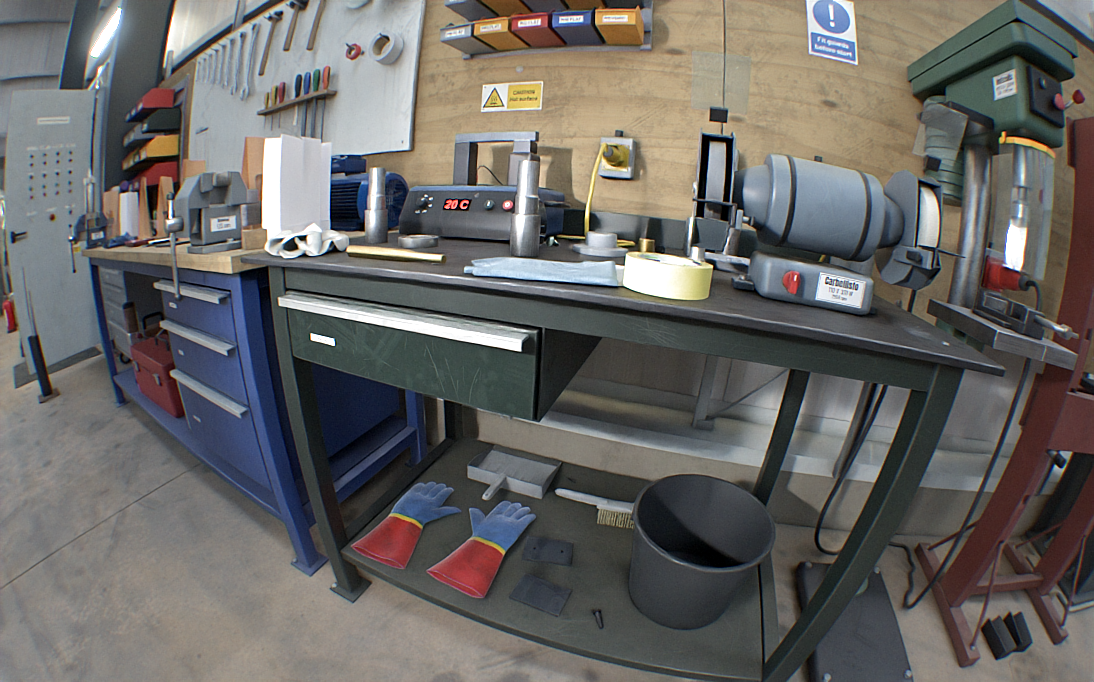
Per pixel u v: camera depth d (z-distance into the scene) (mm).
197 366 900
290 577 937
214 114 1560
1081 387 498
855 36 749
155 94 1548
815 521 1239
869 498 470
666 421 1421
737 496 873
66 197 1507
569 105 1092
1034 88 286
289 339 703
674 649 693
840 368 415
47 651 304
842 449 1132
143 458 1219
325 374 1075
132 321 1429
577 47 1027
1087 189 368
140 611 618
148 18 1518
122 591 641
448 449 1386
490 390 574
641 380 1529
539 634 736
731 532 878
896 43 704
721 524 904
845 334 367
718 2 860
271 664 660
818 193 446
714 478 910
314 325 664
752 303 468
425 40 1159
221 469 1071
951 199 674
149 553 815
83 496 880
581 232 1163
